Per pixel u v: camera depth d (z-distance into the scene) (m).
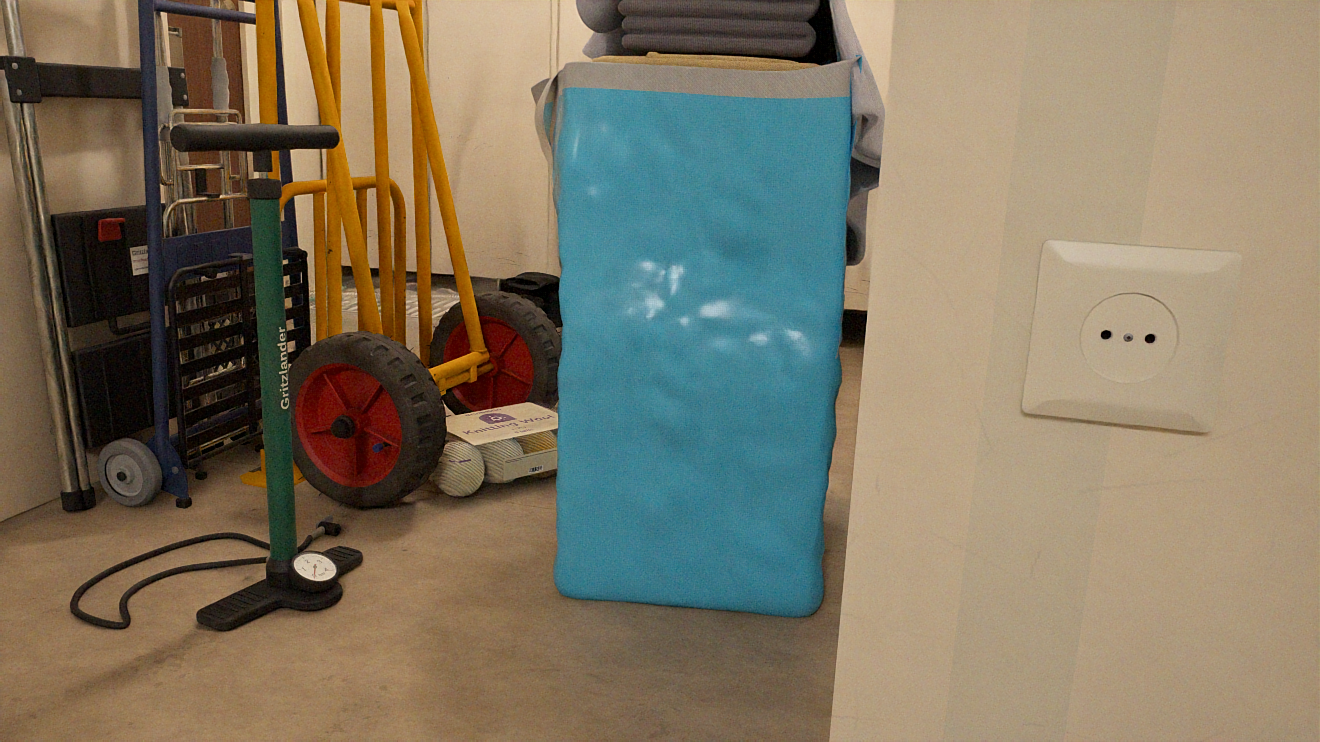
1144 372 0.482
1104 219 0.479
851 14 2.717
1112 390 0.486
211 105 2.921
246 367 1.779
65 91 1.542
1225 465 0.489
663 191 1.273
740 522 1.347
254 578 1.420
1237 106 0.454
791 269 1.269
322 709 1.123
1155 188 0.470
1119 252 0.474
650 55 1.255
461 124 3.091
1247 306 0.471
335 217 1.769
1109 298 0.479
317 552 1.373
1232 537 0.495
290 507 1.349
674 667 1.234
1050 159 0.480
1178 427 0.485
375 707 1.130
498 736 1.087
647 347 1.297
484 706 1.140
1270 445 0.481
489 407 2.069
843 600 0.558
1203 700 0.516
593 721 1.120
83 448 1.614
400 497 1.639
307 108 3.176
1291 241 0.460
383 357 1.584
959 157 0.491
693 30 1.273
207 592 1.375
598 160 1.266
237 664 1.205
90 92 1.587
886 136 0.498
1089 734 0.536
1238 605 0.501
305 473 1.681
